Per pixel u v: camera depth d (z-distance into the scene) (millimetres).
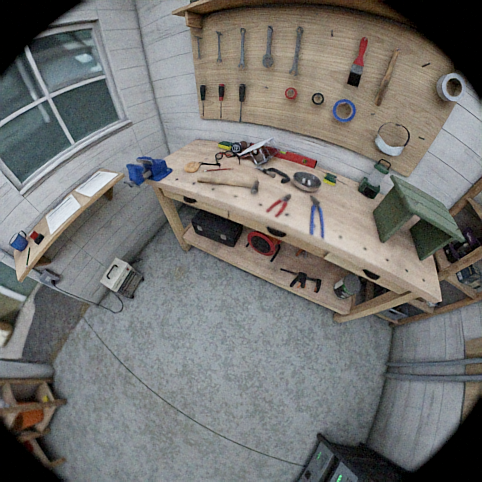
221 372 989
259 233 1051
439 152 368
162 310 1251
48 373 735
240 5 285
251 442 681
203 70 637
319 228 572
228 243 1262
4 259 427
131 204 1253
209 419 786
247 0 245
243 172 788
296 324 1174
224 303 1291
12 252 470
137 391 865
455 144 286
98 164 830
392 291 630
